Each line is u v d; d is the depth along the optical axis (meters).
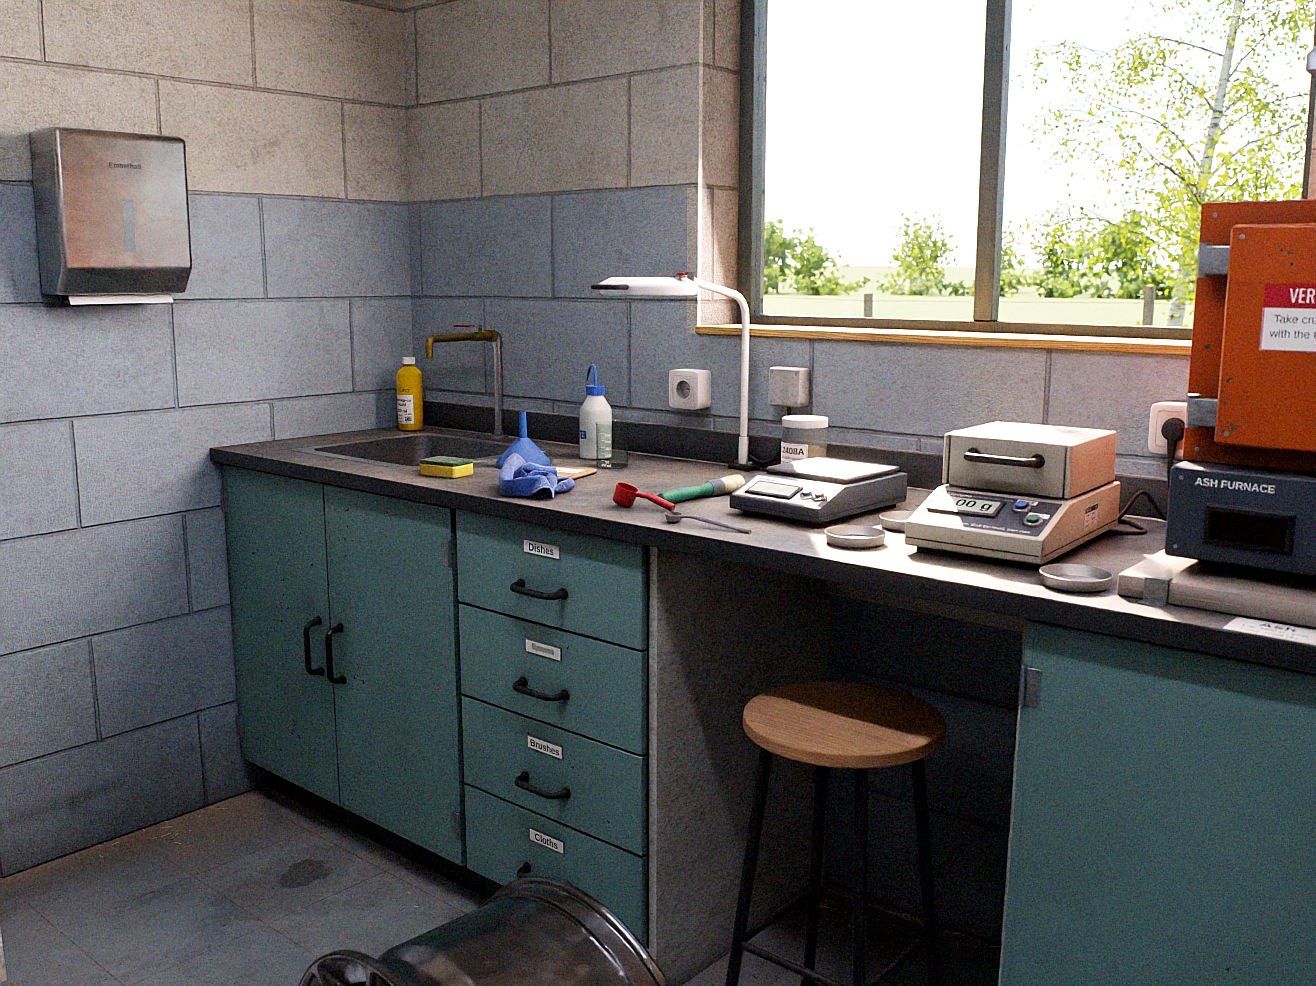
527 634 2.197
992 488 1.768
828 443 2.400
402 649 2.456
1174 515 1.500
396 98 3.109
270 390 2.929
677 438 2.652
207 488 2.830
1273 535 1.421
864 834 1.763
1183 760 1.436
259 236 2.855
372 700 2.554
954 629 2.287
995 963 2.258
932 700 2.340
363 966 1.368
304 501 2.621
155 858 2.659
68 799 2.652
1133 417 2.008
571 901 1.521
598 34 2.665
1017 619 2.142
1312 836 1.349
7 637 2.508
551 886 1.565
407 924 2.397
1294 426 1.394
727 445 2.563
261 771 3.037
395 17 3.075
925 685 2.345
